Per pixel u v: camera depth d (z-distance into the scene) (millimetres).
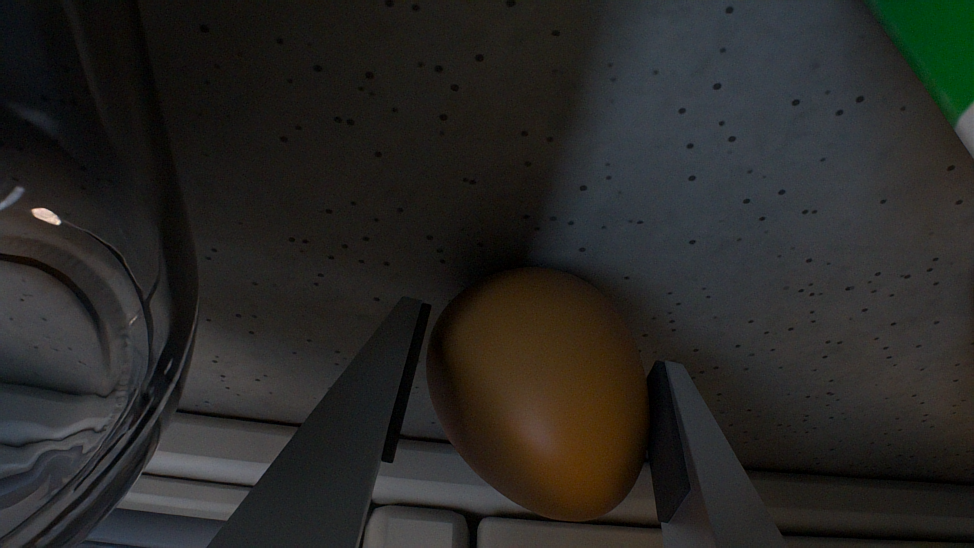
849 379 179
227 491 181
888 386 182
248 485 186
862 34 100
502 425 112
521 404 111
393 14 100
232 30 102
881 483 224
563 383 111
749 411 193
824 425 200
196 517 187
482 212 132
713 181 125
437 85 110
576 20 100
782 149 118
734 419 197
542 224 134
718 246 139
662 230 135
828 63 105
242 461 186
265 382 183
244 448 188
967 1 62
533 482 111
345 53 105
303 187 127
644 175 124
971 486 231
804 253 140
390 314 122
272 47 104
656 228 135
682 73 107
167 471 182
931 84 66
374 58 106
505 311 121
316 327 163
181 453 183
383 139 118
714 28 101
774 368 175
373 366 108
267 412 197
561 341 115
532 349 114
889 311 155
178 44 103
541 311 119
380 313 158
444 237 138
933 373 177
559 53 105
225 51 104
